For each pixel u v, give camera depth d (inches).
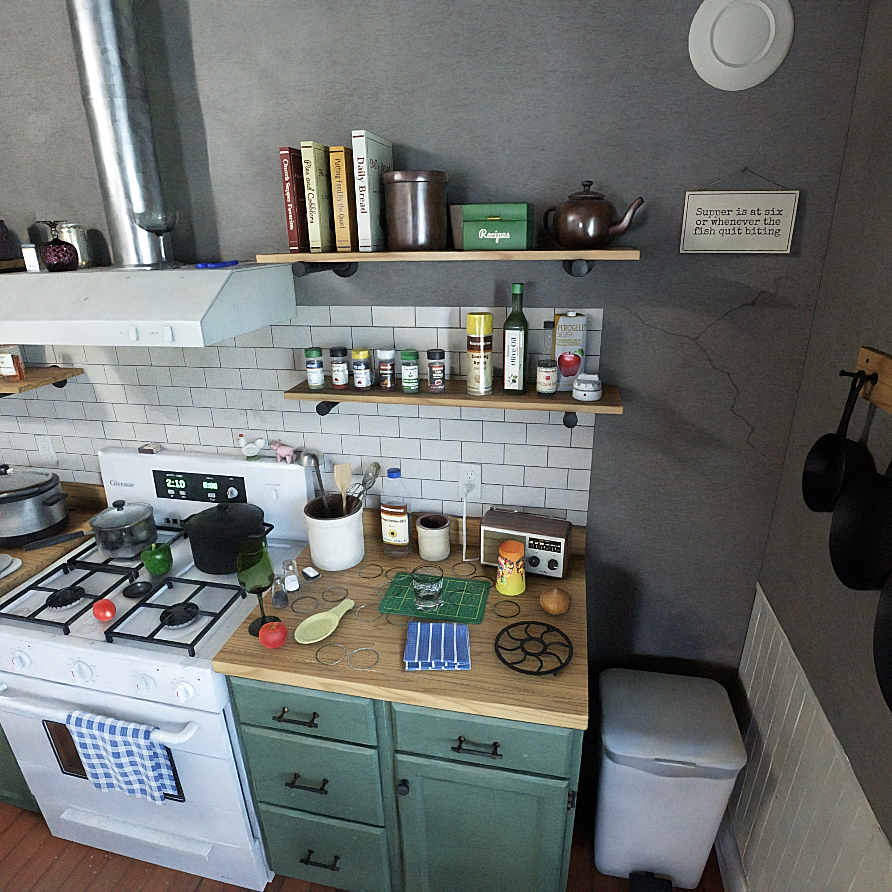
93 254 65.97
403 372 56.27
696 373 56.76
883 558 35.89
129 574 63.27
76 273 53.73
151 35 55.77
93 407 73.91
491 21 49.53
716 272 53.09
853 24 44.22
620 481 62.53
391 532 64.67
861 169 44.48
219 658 50.36
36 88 60.15
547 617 55.12
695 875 62.14
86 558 69.07
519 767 47.59
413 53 51.72
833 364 48.15
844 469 39.96
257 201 59.72
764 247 50.83
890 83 40.36
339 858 57.51
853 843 39.45
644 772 57.25
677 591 65.90
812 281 51.62
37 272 57.73
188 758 55.63
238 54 54.80
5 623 57.21
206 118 57.67
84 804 63.26
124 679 53.51
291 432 68.91
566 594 55.45
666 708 60.42
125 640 54.77
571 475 63.41
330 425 67.45
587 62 49.18
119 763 53.47
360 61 52.86
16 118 61.86
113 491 74.51
